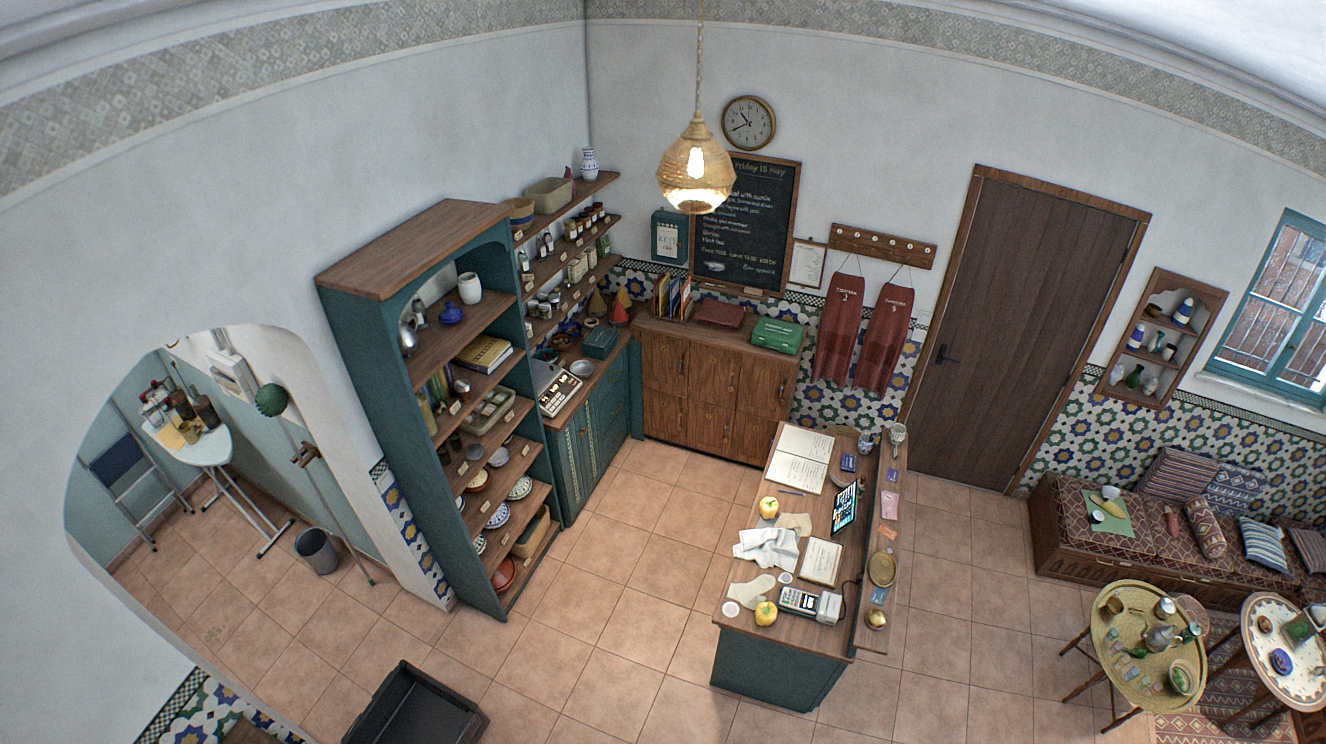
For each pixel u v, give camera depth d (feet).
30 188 2.230
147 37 2.735
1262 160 5.462
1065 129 6.861
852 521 7.266
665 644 8.760
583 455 10.288
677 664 8.467
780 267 10.256
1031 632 8.486
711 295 11.249
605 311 11.507
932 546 10.254
